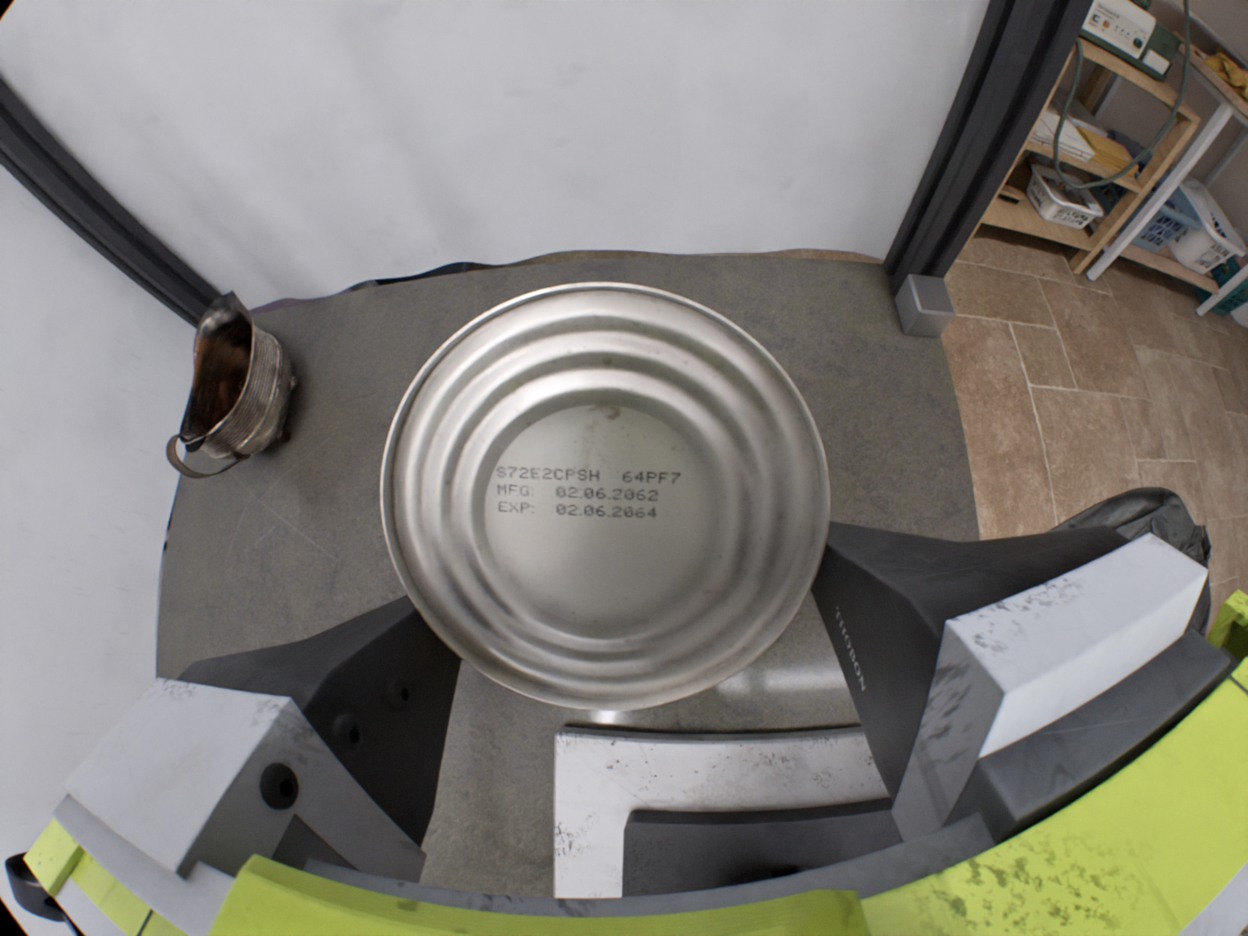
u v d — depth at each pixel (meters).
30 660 0.110
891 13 0.125
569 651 0.081
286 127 0.171
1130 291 1.048
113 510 0.212
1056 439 0.924
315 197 0.227
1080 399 0.949
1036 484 0.896
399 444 0.072
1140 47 0.371
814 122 0.191
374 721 0.057
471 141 0.207
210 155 0.167
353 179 0.219
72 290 0.157
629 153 0.220
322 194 0.226
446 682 0.081
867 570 0.059
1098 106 0.764
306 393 0.289
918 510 0.225
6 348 0.106
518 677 0.083
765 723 0.199
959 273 1.106
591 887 0.164
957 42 0.126
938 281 0.239
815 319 0.267
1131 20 0.333
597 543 0.077
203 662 0.052
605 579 0.078
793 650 0.210
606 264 0.294
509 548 0.077
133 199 0.175
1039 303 1.055
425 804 0.061
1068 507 0.866
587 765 0.187
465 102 0.183
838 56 0.153
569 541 0.077
